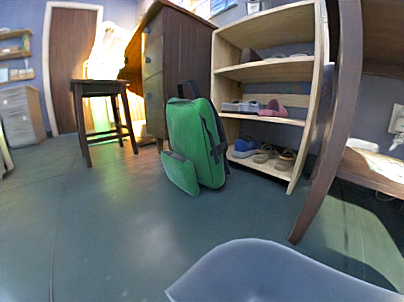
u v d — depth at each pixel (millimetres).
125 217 326
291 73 430
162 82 496
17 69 804
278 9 284
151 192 444
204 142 354
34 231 208
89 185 451
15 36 578
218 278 130
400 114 241
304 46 453
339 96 145
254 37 484
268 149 738
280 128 658
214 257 161
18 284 86
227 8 626
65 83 1386
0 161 344
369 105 339
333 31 211
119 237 265
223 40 527
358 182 166
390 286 92
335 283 99
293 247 248
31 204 288
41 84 1132
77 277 158
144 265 213
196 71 584
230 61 601
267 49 579
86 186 442
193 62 557
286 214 350
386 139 314
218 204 399
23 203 279
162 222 323
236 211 370
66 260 179
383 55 192
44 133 1294
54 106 1373
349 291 83
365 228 250
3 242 134
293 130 610
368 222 266
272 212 362
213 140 355
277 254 154
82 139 539
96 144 1008
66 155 760
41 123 1219
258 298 128
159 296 164
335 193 429
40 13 691
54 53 1115
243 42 544
